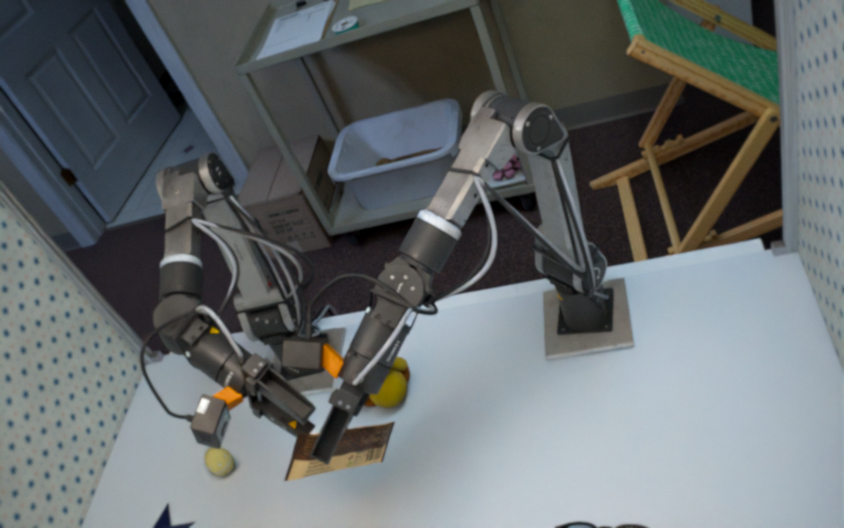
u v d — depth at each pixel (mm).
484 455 1069
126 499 1237
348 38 2126
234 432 1269
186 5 2632
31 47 3229
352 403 808
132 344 1451
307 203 2717
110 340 1401
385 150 2857
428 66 2740
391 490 1078
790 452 908
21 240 1230
